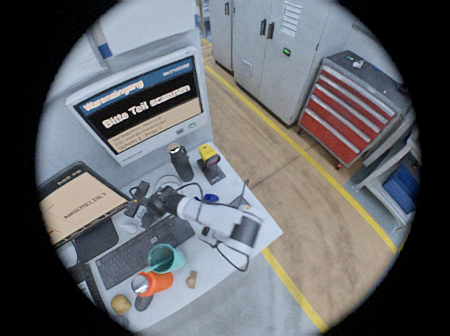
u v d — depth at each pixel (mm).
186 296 596
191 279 568
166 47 501
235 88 2648
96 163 646
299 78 1601
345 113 1428
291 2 1218
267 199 1702
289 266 1383
